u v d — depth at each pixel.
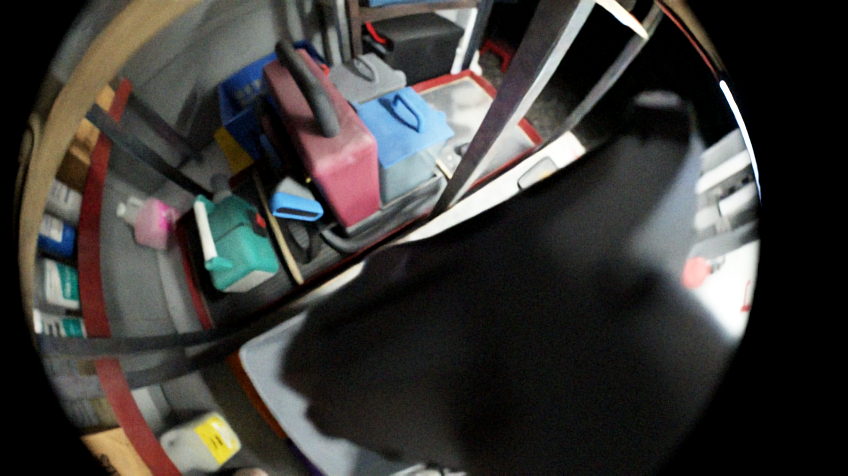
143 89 0.361
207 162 0.749
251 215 0.498
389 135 0.376
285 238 0.591
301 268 0.580
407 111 0.393
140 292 0.461
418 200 0.611
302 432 0.235
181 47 0.360
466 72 0.763
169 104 0.492
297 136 0.280
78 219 0.146
